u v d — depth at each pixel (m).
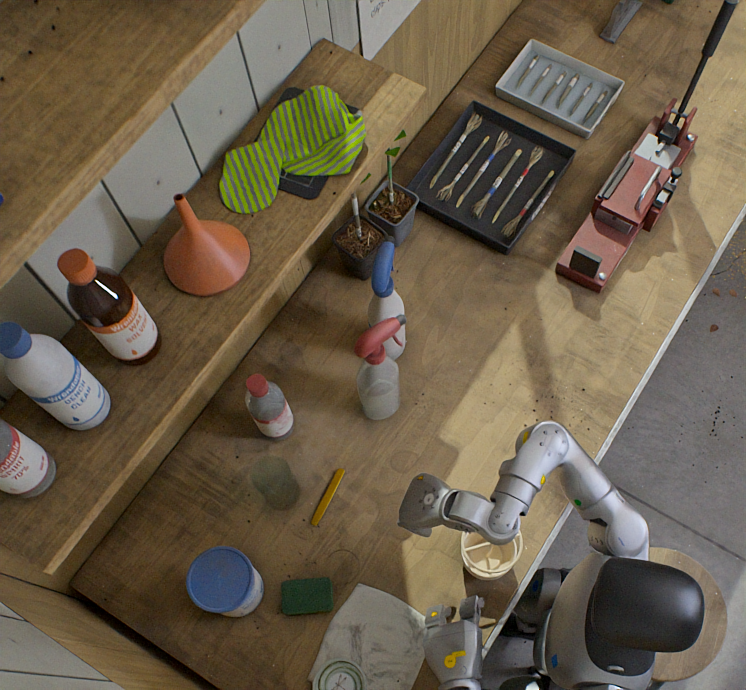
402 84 1.094
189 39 0.652
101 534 1.332
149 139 0.926
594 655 1.007
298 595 1.272
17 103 0.631
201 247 0.942
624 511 1.052
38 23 0.658
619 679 0.997
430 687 1.253
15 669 0.702
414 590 1.304
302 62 1.108
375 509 1.351
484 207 1.524
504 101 1.639
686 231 1.532
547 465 1.021
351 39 1.202
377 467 1.376
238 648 1.275
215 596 1.184
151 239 1.013
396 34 1.319
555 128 1.615
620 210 1.463
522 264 1.509
